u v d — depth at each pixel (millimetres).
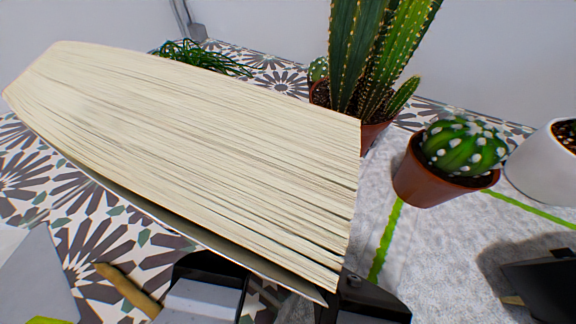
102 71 62
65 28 411
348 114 239
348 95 198
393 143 320
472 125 179
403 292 196
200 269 69
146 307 187
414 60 367
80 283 209
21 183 288
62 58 66
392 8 166
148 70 62
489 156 170
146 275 212
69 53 67
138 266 218
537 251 218
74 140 51
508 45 294
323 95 264
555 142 217
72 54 67
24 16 364
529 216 242
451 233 231
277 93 55
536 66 293
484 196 260
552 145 219
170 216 56
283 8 431
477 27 298
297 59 497
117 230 243
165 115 53
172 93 57
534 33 274
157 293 202
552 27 263
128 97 57
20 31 367
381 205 254
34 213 259
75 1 407
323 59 331
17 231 243
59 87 60
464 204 253
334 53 165
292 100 54
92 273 214
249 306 194
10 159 317
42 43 394
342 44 156
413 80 200
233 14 509
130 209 260
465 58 328
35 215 257
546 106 316
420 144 208
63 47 69
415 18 142
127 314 192
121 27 485
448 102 384
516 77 312
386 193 264
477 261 212
